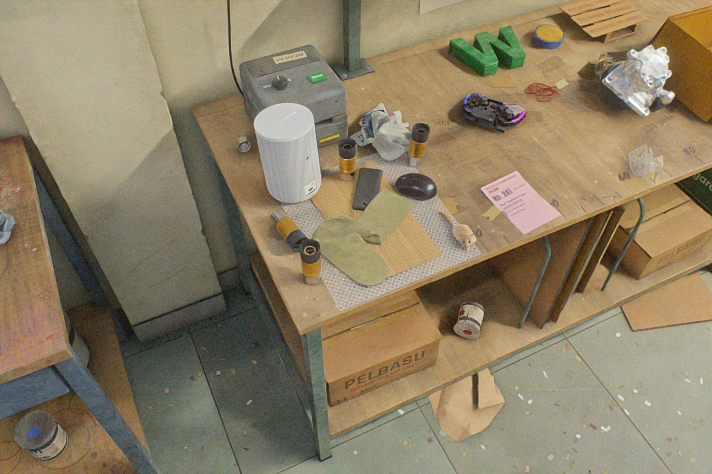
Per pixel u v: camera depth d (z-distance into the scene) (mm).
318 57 1431
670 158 1454
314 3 1526
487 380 1938
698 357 2018
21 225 1240
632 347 2042
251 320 2104
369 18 1631
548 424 1875
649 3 1884
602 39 1745
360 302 1199
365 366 1644
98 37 1267
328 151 1465
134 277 1822
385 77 1645
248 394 1935
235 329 2081
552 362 2007
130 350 2030
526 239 1302
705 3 1886
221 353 2024
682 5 1878
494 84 1627
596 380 1967
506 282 1994
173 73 1493
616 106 1551
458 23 1780
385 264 1247
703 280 2212
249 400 1920
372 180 1383
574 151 1468
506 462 1803
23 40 1205
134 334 2068
